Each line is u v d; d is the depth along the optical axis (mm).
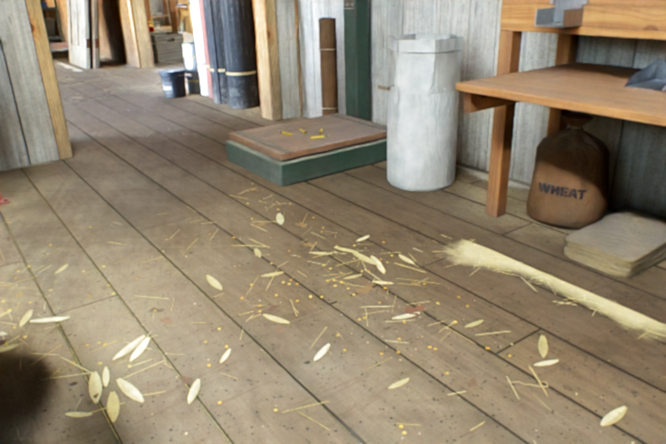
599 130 2018
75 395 1198
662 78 1617
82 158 2844
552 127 2086
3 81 2596
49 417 1139
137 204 2229
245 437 1074
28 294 1597
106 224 2048
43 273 1715
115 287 1620
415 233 1904
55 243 1912
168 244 1877
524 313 1437
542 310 1447
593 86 1569
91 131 3359
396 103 2183
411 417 1110
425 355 1292
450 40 2085
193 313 1481
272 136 2592
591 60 1978
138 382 1231
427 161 2214
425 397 1162
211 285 1615
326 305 1499
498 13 2233
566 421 1090
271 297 1545
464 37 2396
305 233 1927
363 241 1856
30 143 2736
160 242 1893
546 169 1857
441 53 2077
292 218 2051
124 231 1986
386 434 1071
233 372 1253
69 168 2690
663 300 1475
